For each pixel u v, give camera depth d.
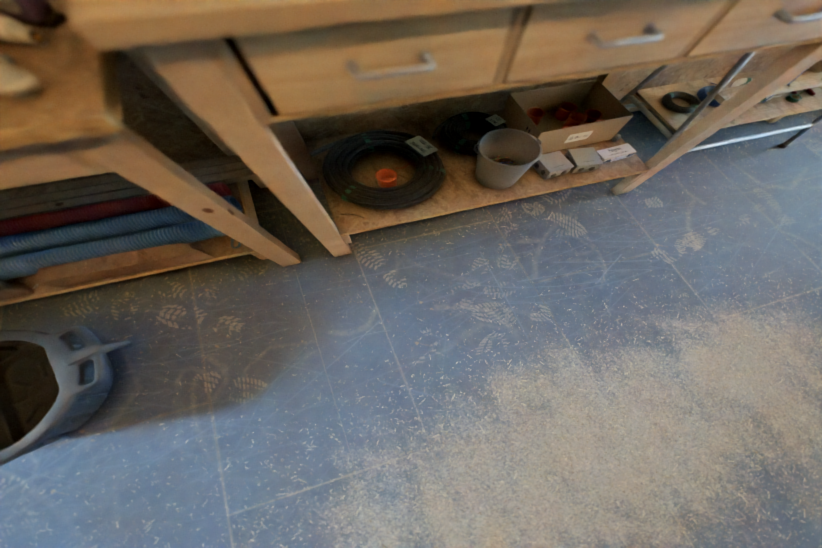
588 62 0.500
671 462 0.887
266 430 0.867
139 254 0.796
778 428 0.940
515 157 1.002
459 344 0.993
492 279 1.093
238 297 1.018
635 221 1.229
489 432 0.894
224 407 0.884
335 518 0.794
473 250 1.136
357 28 0.352
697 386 0.979
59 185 0.904
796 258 1.197
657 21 0.456
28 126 0.351
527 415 0.918
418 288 1.064
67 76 0.386
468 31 0.392
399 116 1.099
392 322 1.011
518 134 0.920
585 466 0.872
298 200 0.670
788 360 1.029
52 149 0.406
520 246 1.154
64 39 0.414
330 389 0.919
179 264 0.851
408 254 1.115
